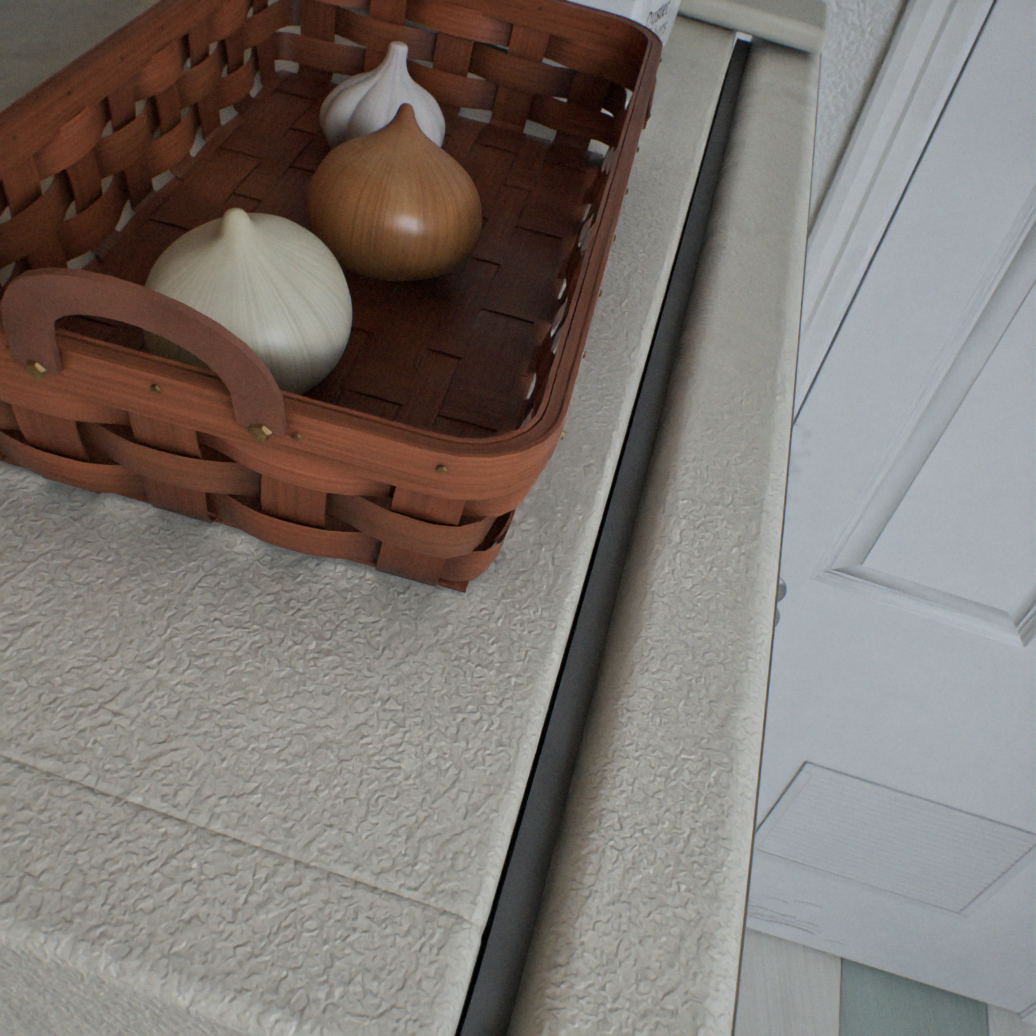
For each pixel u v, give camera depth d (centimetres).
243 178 44.3
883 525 132.3
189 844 23.7
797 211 53.6
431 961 22.9
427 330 39.0
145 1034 23.5
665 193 51.1
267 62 51.0
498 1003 24.1
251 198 43.4
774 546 35.5
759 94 64.1
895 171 101.5
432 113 45.3
